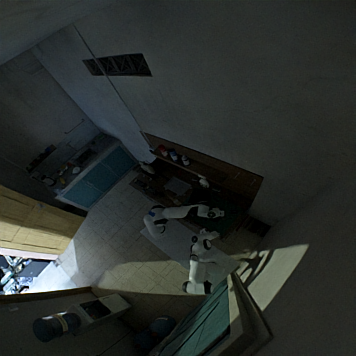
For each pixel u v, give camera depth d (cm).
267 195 166.5
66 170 290.7
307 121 71.7
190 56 75.8
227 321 57.1
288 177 120.2
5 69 152.5
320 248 53.0
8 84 166.6
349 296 23.1
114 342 150.2
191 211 204.9
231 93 85.3
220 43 60.6
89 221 322.7
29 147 238.0
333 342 16.8
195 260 126.4
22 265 242.2
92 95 191.3
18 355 73.2
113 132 286.4
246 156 131.1
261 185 156.6
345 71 41.8
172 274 238.9
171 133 170.3
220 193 209.8
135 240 282.6
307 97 61.1
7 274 263.3
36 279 270.2
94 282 251.5
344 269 31.5
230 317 58.4
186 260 177.7
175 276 236.3
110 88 152.1
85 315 142.4
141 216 305.8
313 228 75.0
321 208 82.8
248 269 152.0
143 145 256.2
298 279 50.1
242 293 93.7
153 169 232.0
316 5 29.0
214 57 69.4
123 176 362.3
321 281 36.7
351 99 48.7
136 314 210.3
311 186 111.0
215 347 40.9
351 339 14.7
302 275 49.9
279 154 105.6
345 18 27.7
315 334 21.8
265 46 51.7
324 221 67.1
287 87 63.0
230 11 44.6
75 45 110.5
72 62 139.8
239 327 42.5
